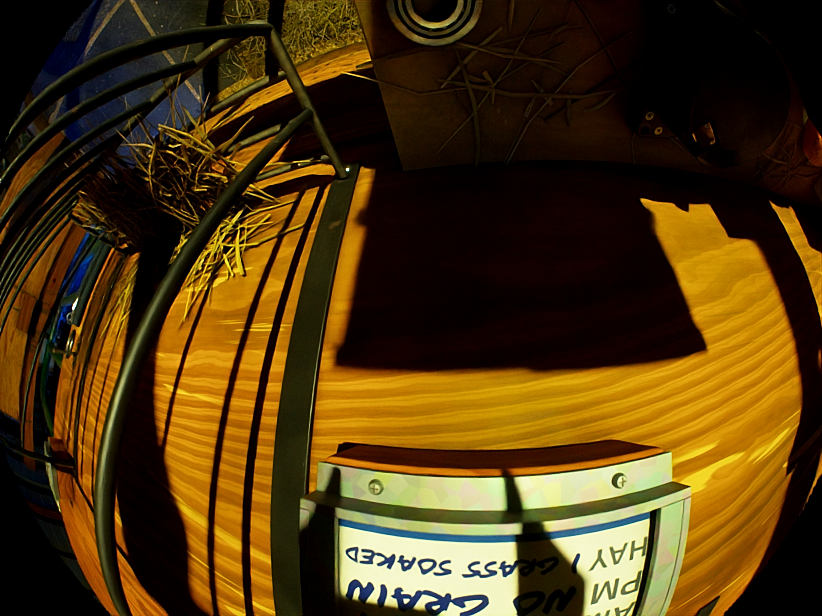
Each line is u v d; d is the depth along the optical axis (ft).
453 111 0.484
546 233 0.493
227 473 0.396
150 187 0.568
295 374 0.453
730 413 0.250
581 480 0.208
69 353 0.712
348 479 0.256
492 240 0.511
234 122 1.436
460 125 0.517
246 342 0.525
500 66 0.377
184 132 0.455
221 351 0.530
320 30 1.747
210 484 0.389
